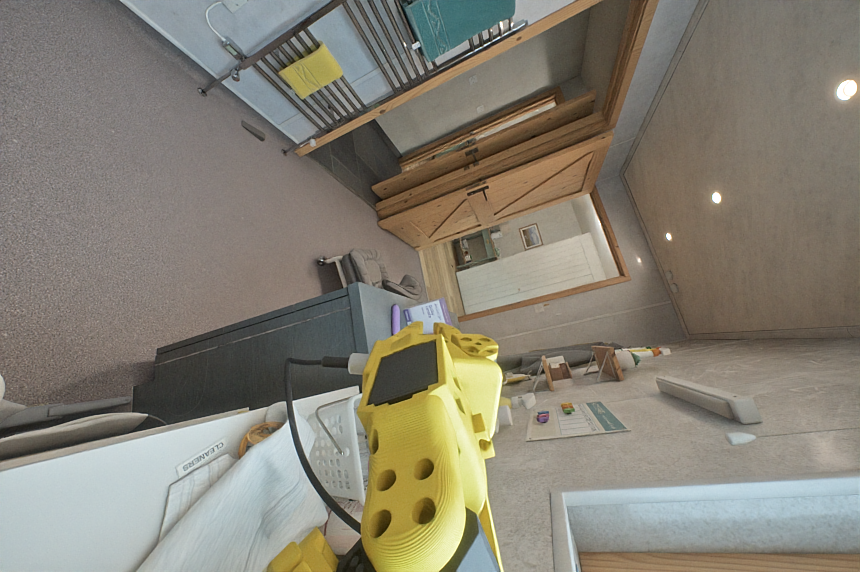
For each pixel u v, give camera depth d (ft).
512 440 2.586
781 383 2.634
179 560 0.829
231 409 2.335
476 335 0.540
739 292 5.923
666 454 1.733
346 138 8.736
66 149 2.841
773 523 1.255
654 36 5.307
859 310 3.843
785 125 4.103
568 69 10.511
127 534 0.807
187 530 0.865
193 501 0.950
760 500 1.279
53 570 0.684
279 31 3.925
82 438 1.772
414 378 0.318
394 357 0.385
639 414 2.583
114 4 3.518
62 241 2.648
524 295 16.294
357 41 4.428
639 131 7.820
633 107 6.951
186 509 0.928
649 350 5.063
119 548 0.787
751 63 4.332
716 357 4.639
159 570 0.795
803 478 1.249
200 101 4.385
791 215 4.389
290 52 4.392
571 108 7.715
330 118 5.276
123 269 3.001
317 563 0.198
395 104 5.548
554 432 2.521
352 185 8.277
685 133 6.162
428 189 8.778
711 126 5.418
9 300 2.293
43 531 0.685
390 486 0.249
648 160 7.895
